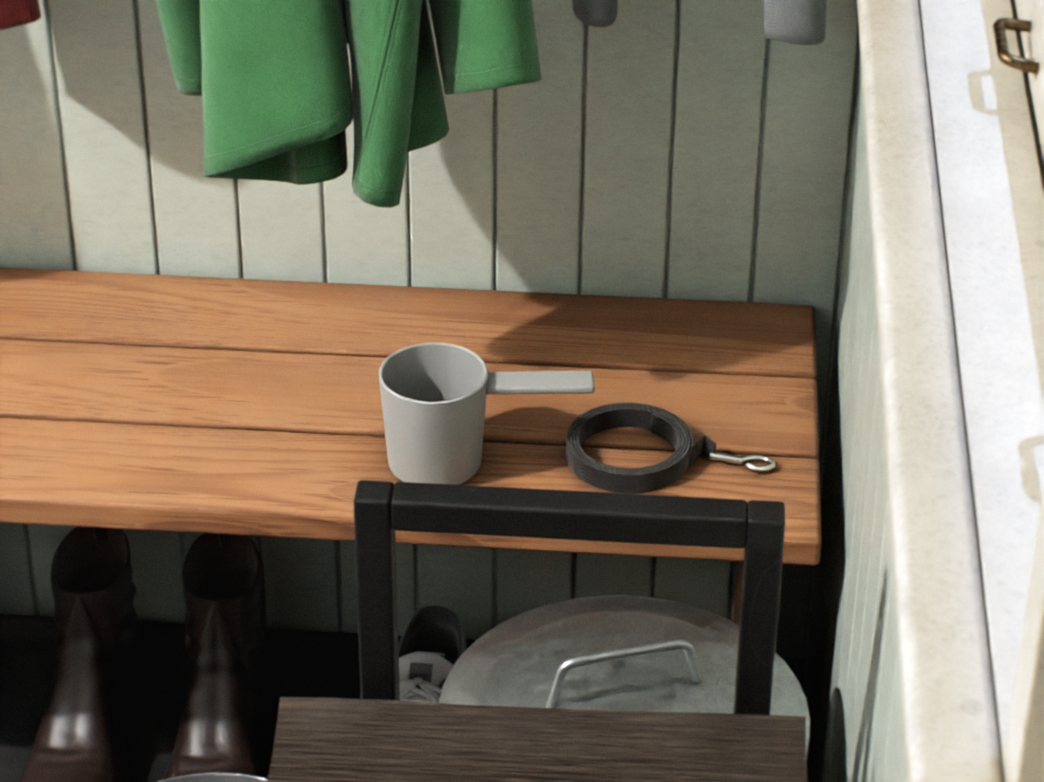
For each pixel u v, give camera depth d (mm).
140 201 2466
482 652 2097
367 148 2087
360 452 2252
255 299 2455
